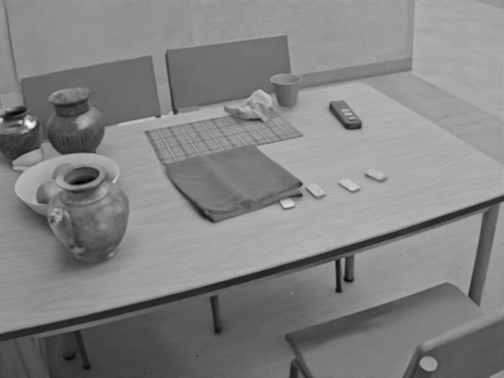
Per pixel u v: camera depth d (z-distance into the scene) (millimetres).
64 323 869
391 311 1277
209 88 2007
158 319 1909
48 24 2957
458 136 3181
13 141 1332
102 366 1699
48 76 1758
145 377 1662
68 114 1321
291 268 1010
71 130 1313
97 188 977
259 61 2049
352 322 1252
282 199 1178
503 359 827
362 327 1234
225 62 2009
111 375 1665
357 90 1771
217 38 3587
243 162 1333
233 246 1045
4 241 1062
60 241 981
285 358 1733
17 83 3058
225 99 2033
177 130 1525
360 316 1276
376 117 1573
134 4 3110
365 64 4100
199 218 1135
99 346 1782
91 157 1276
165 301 930
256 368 1697
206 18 3508
